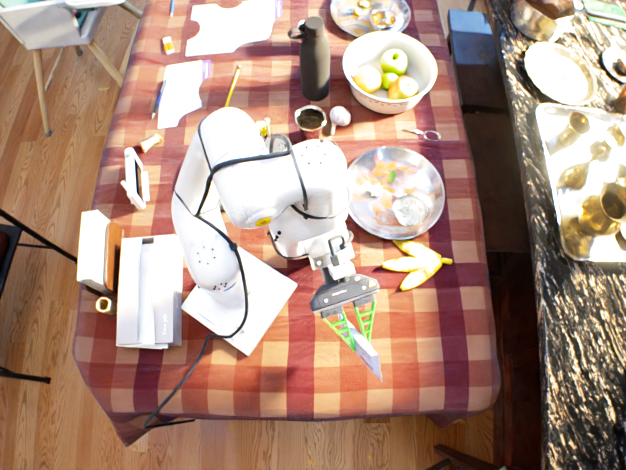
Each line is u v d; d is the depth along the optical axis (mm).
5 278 1324
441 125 1092
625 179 836
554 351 735
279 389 868
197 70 1174
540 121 885
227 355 905
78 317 941
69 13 1399
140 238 938
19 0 1443
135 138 1093
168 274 908
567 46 994
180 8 1271
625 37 1016
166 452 1509
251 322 894
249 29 1225
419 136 1077
